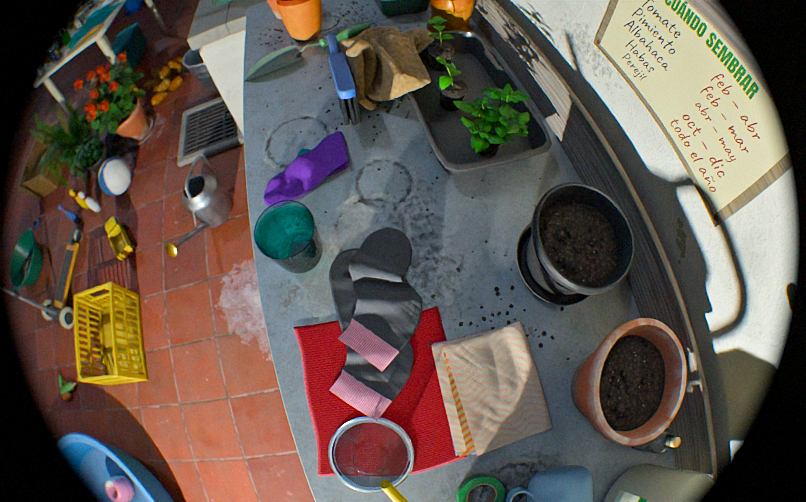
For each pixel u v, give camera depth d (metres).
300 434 0.416
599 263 0.408
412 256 0.511
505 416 0.414
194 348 1.238
